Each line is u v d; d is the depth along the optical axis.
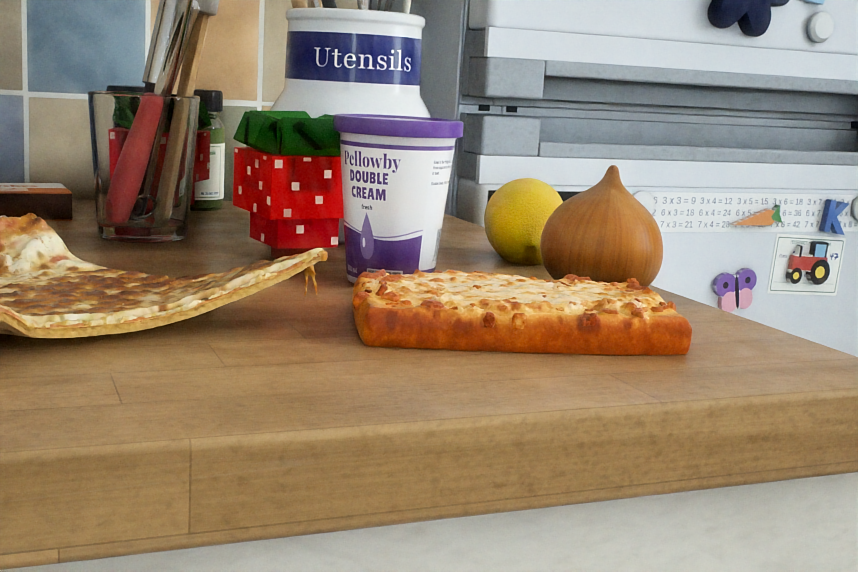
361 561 0.401
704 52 1.013
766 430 0.435
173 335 0.475
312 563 0.394
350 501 0.370
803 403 0.440
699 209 1.046
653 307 0.500
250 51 0.954
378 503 0.374
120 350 0.446
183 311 0.471
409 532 0.407
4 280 0.527
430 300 0.478
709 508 0.461
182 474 0.345
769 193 1.075
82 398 0.379
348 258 0.613
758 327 0.559
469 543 0.418
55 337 0.440
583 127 1.023
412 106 0.757
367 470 0.370
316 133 0.639
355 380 0.421
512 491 0.394
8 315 0.425
